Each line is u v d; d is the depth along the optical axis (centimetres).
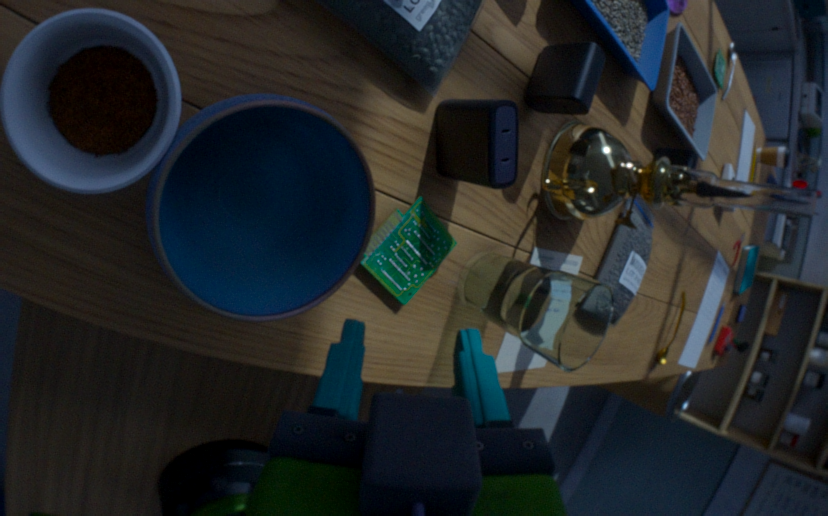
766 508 117.1
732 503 134.6
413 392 54.5
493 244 37.8
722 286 87.4
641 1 50.5
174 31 23.7
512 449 10.9
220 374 40.6
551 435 206.9
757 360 173.5
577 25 43.9
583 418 226.2
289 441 11.0
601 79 46.7
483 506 8.7
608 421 230.0
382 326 31.8
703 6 68.4
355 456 10.6
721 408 175.3
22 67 15.0
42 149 16.3
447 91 34.4
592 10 40.0
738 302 105.2
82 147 19.5
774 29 187.4
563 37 42.5
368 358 31.2
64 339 32.2
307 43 28.1
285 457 10.4
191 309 24.3
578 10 43.5
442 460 8.7
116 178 16.9
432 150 33.7
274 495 8.7
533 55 39.9
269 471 9.6
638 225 49.1
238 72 25.8
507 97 38.1
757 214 107.7
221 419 40.3
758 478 132.6
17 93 15.0
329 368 16.2
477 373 16.2
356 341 18.3
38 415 29.6
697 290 74.3
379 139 31.2
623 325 54.4
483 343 37.9
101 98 19.9
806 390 139.3
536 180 40.7
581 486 213.7
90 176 17.1
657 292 60.6
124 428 34.5
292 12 27.5
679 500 159.9
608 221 48.9
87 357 33.3
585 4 40.6
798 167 177.5
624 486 192.1
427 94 33.3
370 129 30.8
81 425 32.0
